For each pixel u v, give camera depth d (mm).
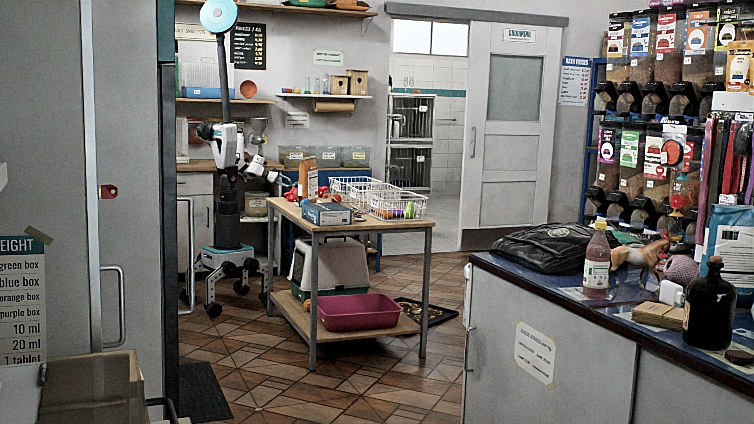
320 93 6020
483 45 6456
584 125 7075
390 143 9234
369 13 5747
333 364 3915
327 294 4382
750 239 1899
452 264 6261
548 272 2313
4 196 1125
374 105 6218
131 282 1896
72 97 1137
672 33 4341
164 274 1927
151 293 1920
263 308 4844
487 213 6788
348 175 5941
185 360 3895
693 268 2201
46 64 1115
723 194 3555
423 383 3706
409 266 6135
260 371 3783
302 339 4282
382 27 6122
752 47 3263
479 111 6557
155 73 1827
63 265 1175
